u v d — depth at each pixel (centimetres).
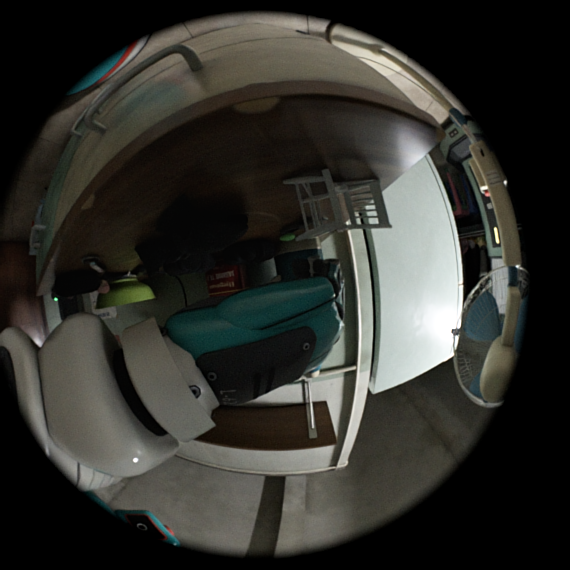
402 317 43.6
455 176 57.3
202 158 6.6
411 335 43.0
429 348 41.1
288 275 34.2
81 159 6.6
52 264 9.1
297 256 32.7
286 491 71.4
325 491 67.4
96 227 8.7
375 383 46.6
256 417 46.5
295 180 9.7
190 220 11.3
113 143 5.4
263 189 11.4
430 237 38.6
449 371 136.0
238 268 38.0
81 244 9.8
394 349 44.7
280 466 55.0
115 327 63.2
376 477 56.7
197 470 114.3
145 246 17.6
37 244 11.2
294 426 39.4
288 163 8.2
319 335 5.2
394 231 42.1
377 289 46.2
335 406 47.8
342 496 51.4
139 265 27.9
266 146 6.5
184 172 7.3
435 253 38.6
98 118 6.6
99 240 11.1
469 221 180.9
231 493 81.0
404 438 89.1
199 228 10.7
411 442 75.0
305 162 8.2
